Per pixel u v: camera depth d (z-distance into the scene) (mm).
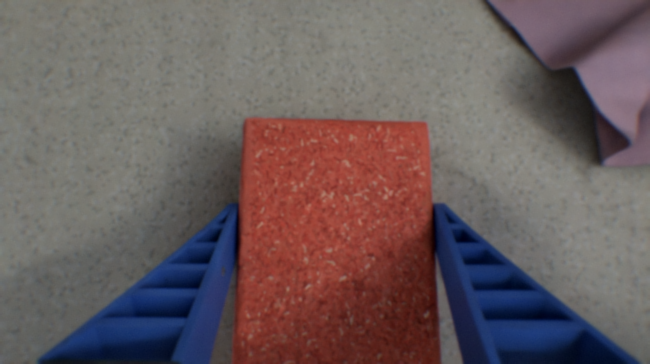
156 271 157
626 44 223
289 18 258
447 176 240
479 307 139
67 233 223
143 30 251
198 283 160
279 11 258
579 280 230
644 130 244
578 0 252
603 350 126
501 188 239
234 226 185
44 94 240
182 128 239
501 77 255
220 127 240
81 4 254
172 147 236
